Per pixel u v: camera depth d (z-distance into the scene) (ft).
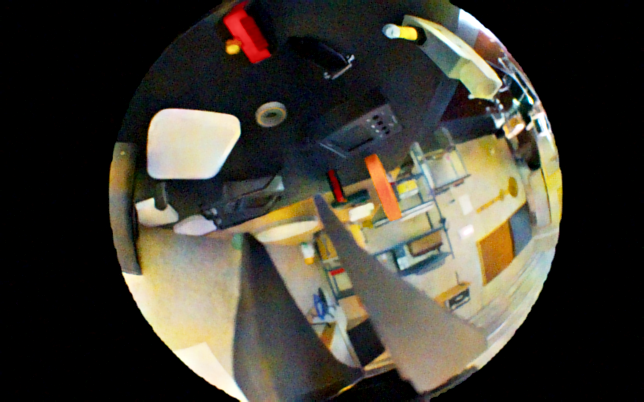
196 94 0.386
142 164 0.459
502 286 7.725
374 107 0.624
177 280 1.109
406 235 9.303
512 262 7.998
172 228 1.194
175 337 0.629
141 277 0.640
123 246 0.219
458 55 0.256
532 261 7.081
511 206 8.907
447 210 9.378
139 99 0.211
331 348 3.406
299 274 4.801
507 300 6.061
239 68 0.386
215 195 1.018
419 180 9.877
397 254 8.019
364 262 0.169
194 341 0.838
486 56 3.161
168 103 0.339
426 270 7.567
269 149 0.822
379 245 9.312
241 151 0.753
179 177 0.637
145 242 0.862
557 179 4.068
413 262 8.955
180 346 0.596
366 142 0.855
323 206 0.227
